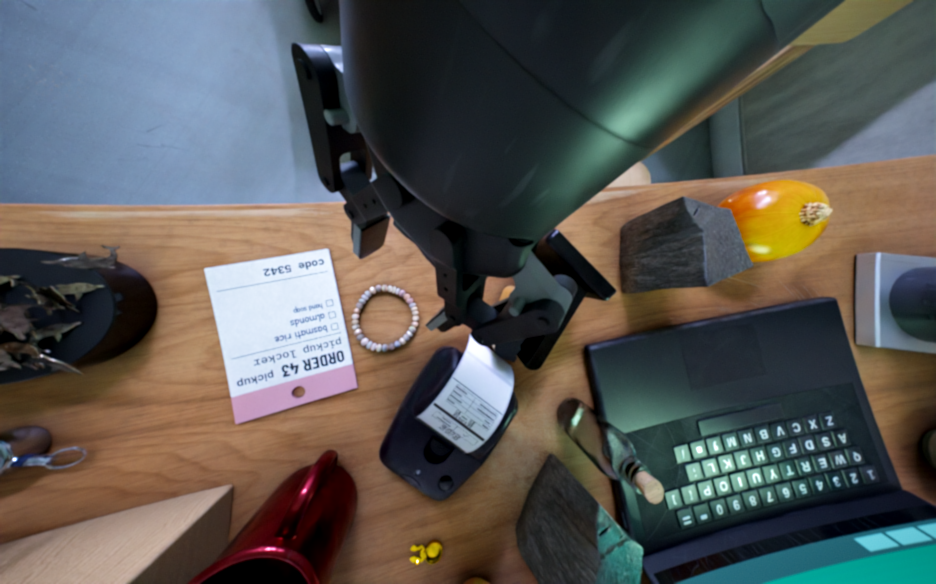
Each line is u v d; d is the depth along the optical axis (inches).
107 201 33.16
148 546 7.13
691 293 12.05
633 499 10.45
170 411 8.65
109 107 33.67
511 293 3.95
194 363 8.78
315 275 9.36
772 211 9.96
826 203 9.98
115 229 8.64
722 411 11.26
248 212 9.19
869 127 33.83
